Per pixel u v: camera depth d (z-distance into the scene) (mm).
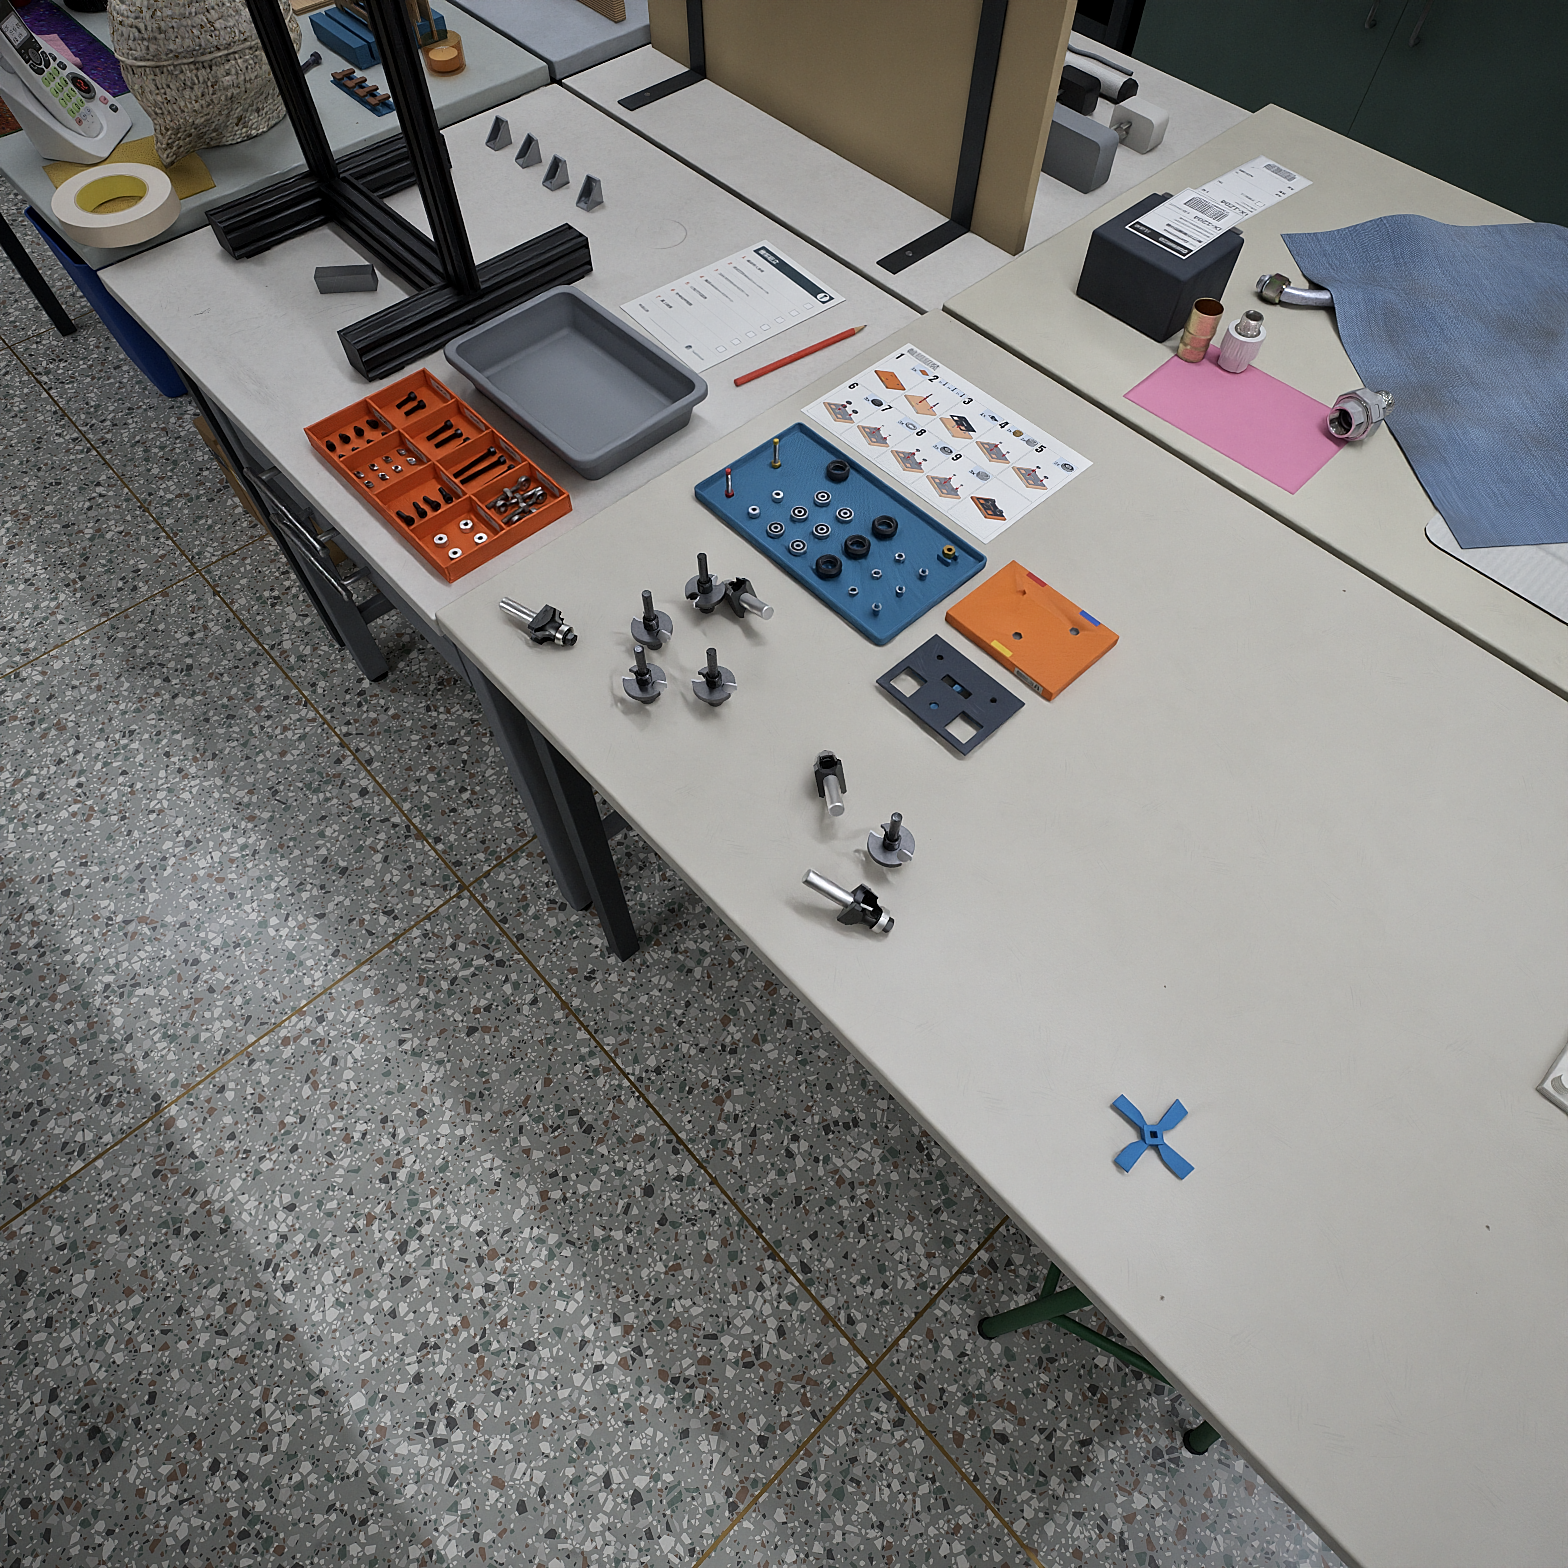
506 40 1428
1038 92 1069
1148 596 917
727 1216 1370
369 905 1595
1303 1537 1198
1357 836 793
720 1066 1473
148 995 1516
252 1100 1440
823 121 1308
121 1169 1390
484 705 1137
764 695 855
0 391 2200
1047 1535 1196
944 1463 1231
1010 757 826
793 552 929
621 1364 1280
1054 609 892
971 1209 1379
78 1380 1263
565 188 1276
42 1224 1354
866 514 960
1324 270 1171
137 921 1576
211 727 1762
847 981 727
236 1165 1395
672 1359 1283
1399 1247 642
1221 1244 641
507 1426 1244
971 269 1200
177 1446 1230
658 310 1150
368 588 1928
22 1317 1298
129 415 2166
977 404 1046
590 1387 1267
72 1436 1233
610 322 1074
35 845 1641
